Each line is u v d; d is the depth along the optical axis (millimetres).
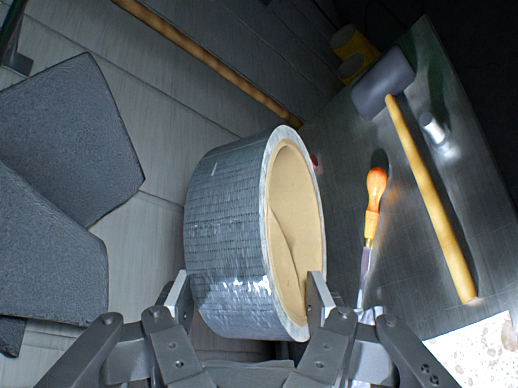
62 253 264
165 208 536
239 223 144
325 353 96
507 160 1048
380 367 118
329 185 572
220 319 160
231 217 147
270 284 140
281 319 145
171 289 147
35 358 331
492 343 324
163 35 655
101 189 345
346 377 105
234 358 525
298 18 1362
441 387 87
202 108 699
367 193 507
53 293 248
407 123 478
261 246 137
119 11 629
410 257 428
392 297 435
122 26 620
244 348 542
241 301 148
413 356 101
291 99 1023
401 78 461
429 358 100
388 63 466
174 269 505
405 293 422
